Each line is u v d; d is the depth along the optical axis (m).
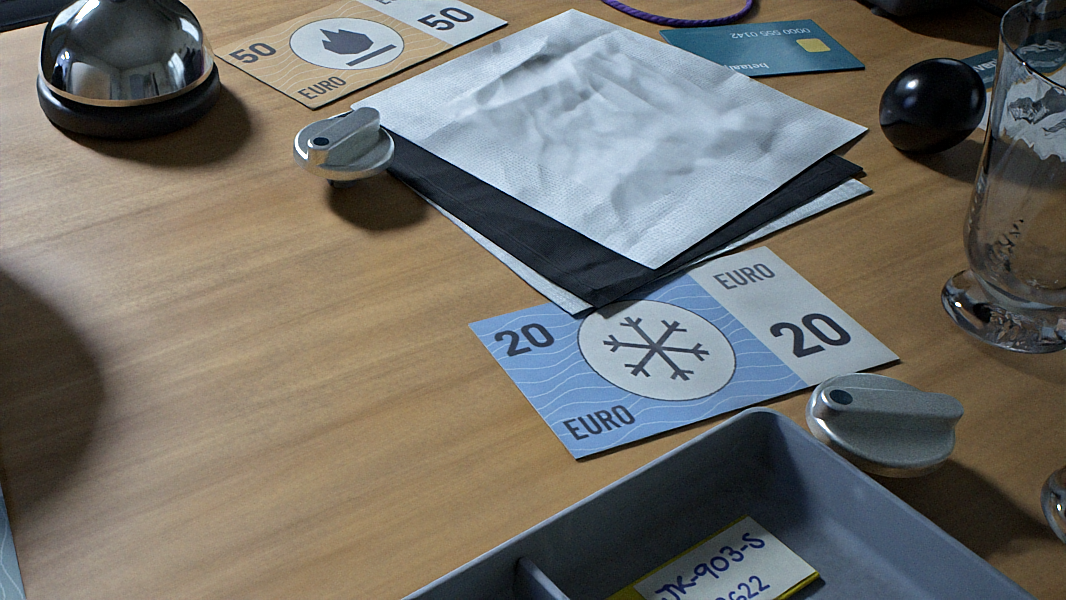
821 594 0.289
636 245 0.403
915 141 0.444
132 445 0.332
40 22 2.221
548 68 0.504
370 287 0.390
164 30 0.446
